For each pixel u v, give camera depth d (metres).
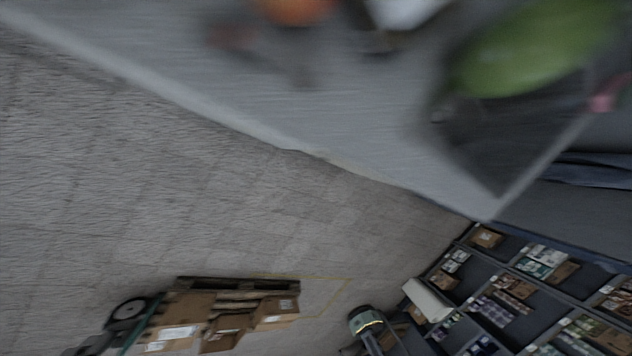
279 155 1.066
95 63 0.282
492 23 0.156
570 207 0.758
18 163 0.729
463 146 0.506
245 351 1.843
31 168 0.747
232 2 0.133
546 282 1.720
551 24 0.129
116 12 0.118
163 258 1.111
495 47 0.152
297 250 1.456
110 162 0.823
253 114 0.178
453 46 0.206
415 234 1.926
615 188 0.582
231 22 0.115
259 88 0.162
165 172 0.912
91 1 0.113
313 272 1.645
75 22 0.114
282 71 0.162
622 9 0.121
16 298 0.941
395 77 0.199
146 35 0.126
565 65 0.144
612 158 0.539
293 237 1.382
